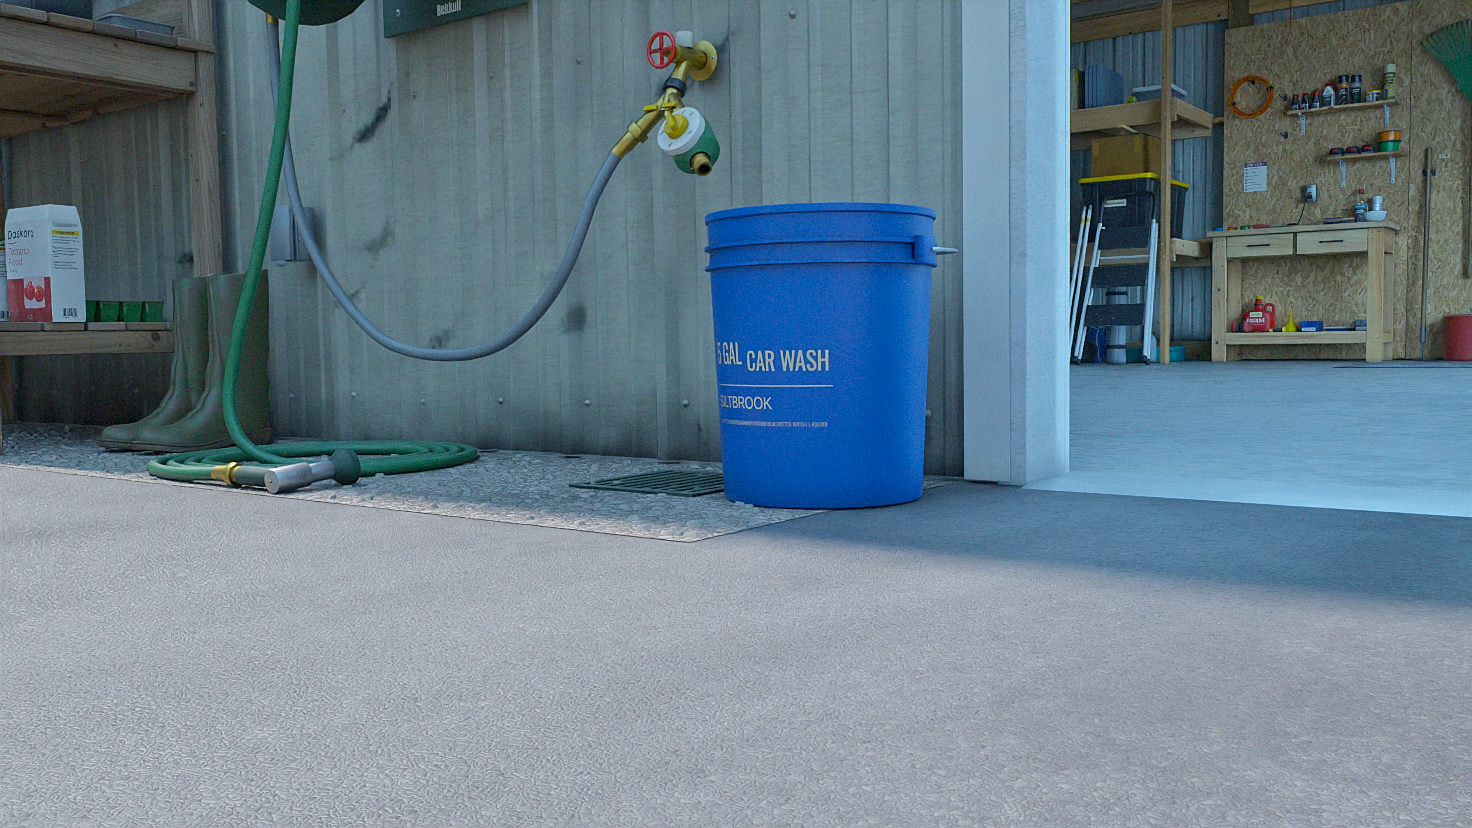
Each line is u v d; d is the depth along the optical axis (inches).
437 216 95.89
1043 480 68.00
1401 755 23.89
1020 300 66.62
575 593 40.52
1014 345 66.99
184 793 22.88
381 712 27.73
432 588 41.72
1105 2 361.36
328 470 71.09
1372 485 65.27
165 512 62.12
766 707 27.65
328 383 105.67
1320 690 28.28
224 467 72.08
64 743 25.90
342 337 103.46
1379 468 73.18
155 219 121.00
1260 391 168.78
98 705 28.63
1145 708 27.14
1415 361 310.40
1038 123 67.09
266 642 34.47
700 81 79.53
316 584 42.74
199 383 103.06
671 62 76.25
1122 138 330.23
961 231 69.28
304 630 35.85
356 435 103.76
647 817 21.38
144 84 106.54
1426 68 316.83
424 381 98.03
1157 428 106.43
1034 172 66.84
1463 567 42.54
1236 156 345.94
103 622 37.32
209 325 99.54
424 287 97.33
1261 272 343.84
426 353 84.76
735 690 29.03
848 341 58.13
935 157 69.96
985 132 67.12
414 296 97.97
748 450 60.35
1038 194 67.34
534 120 88.63
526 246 90.19
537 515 58.65
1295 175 337.06
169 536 54.17
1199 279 360.03
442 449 86.79
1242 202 345.73
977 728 25.94
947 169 69.35
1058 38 68.99
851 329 58.10
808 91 74.75
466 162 93.52
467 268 94.17
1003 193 66.71
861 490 59.09
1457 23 310.53
